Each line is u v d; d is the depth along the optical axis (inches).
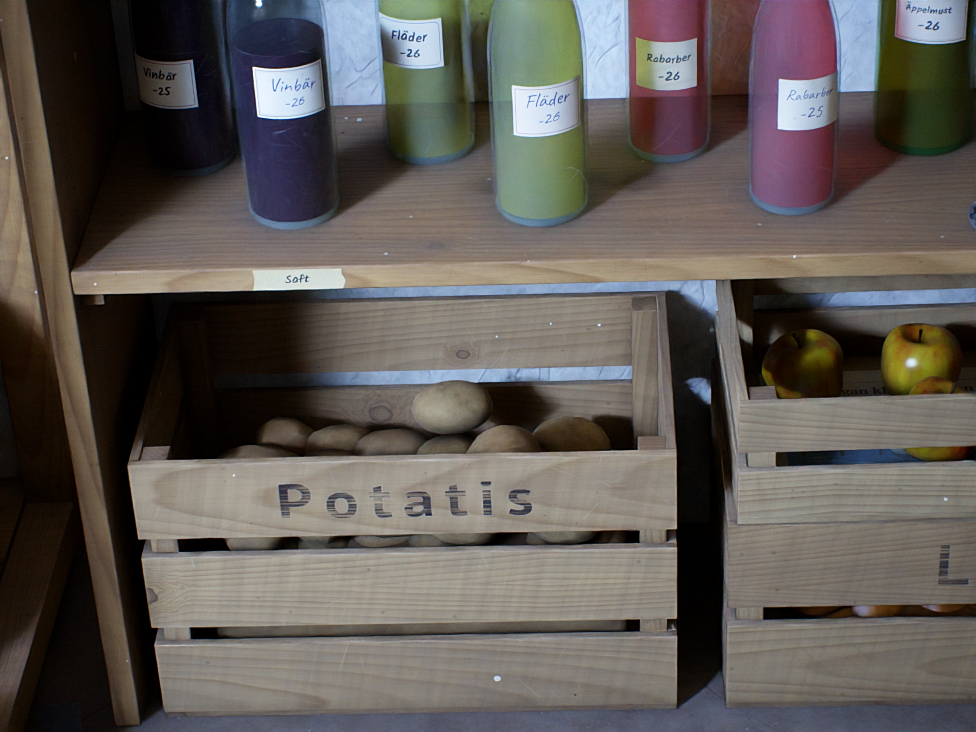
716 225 70.30
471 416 79.57
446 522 74.41
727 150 74.29
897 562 74.83
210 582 75.90
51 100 67.67
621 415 83.54
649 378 81.65
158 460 73.73
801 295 81.79
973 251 68.44
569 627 78.44
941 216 70.19
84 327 71.37
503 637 76.95
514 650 77.10
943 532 74.16
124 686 77.89
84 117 72.04
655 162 73.81
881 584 75.31
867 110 76.21
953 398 71.61
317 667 77.67
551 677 77.67
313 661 77.54
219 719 78.93
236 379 84.19
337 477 73.59
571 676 77.62
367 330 81.90
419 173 73.85
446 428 79.67
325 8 76.48
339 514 74.32
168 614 76.64
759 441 72.45
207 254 70.10
